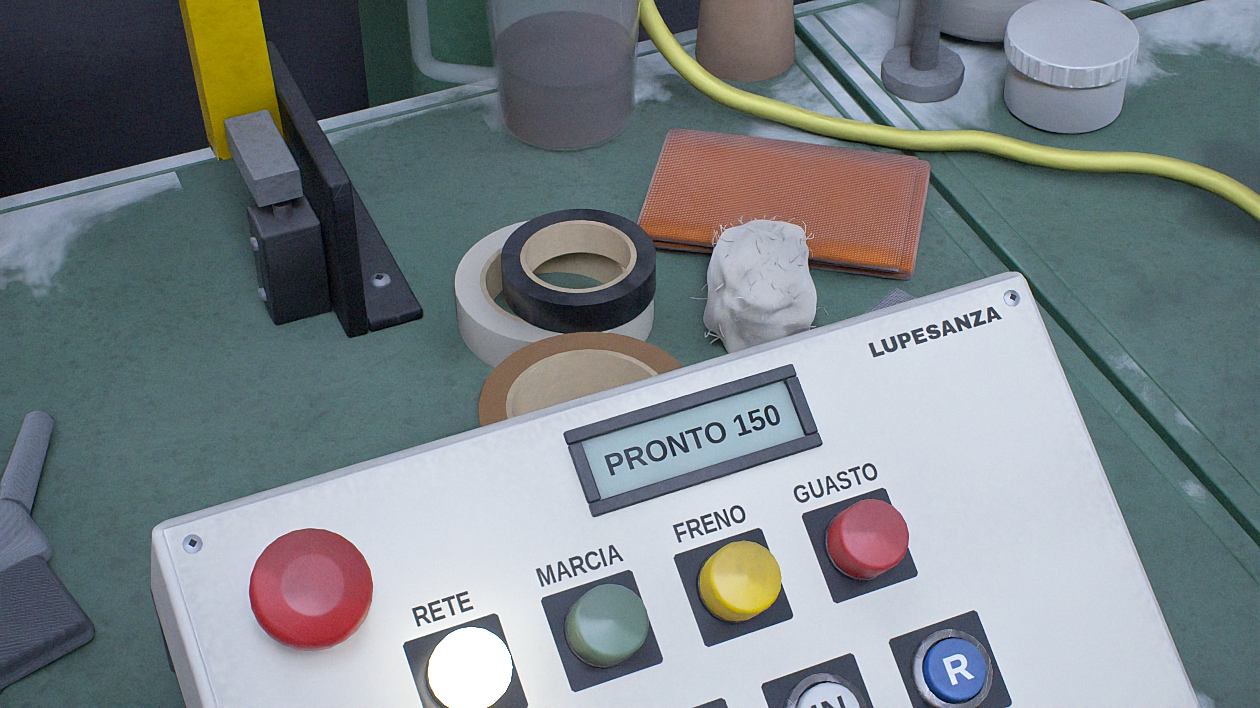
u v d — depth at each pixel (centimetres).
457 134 125.8
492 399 101.2
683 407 76.4
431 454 74.1
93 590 98.7
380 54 137.3
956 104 127.8
